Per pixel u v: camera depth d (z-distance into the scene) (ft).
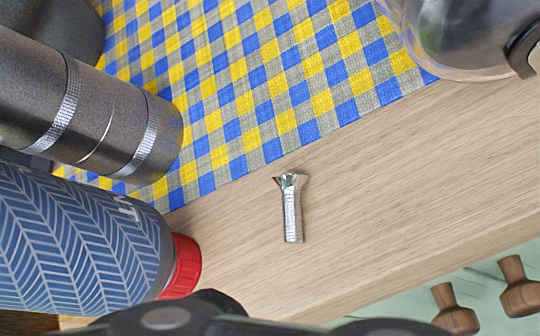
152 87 1.281
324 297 0.904
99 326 0.391
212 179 1.099
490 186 0.812
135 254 0.903
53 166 1.401
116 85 1.086
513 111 0.826
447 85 0.895
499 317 1.901
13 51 0.929
